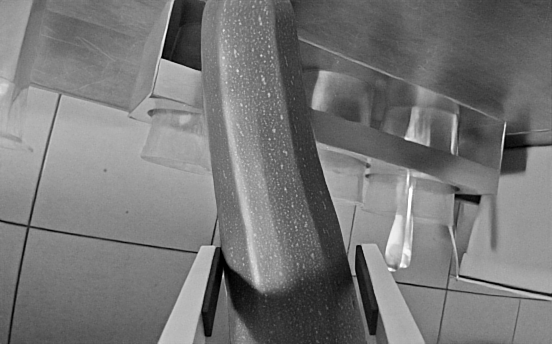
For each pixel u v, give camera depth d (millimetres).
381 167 467
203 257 154
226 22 139
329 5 330
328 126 406
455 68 397
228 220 150
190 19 397
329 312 142
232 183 145
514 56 348
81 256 472
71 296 466
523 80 389
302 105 151
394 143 439
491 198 617
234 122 142
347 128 415
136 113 431
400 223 482
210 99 148
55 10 437
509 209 586
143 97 370
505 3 276
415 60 398
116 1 393
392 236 478
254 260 142
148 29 448
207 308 133
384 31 354
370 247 156
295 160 143
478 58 367
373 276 142
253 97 140
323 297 142
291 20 147
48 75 439
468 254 622
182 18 398
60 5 422
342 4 325
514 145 608
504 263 566
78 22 452
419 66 409
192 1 360
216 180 153
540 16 279
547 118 471
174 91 345
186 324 126
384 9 320
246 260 144
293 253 140
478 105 481
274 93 141
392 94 492
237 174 143
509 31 311
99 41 461
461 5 293
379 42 376
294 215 141
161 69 341
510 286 547
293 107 146
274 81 141
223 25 139
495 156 515
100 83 461
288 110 143
